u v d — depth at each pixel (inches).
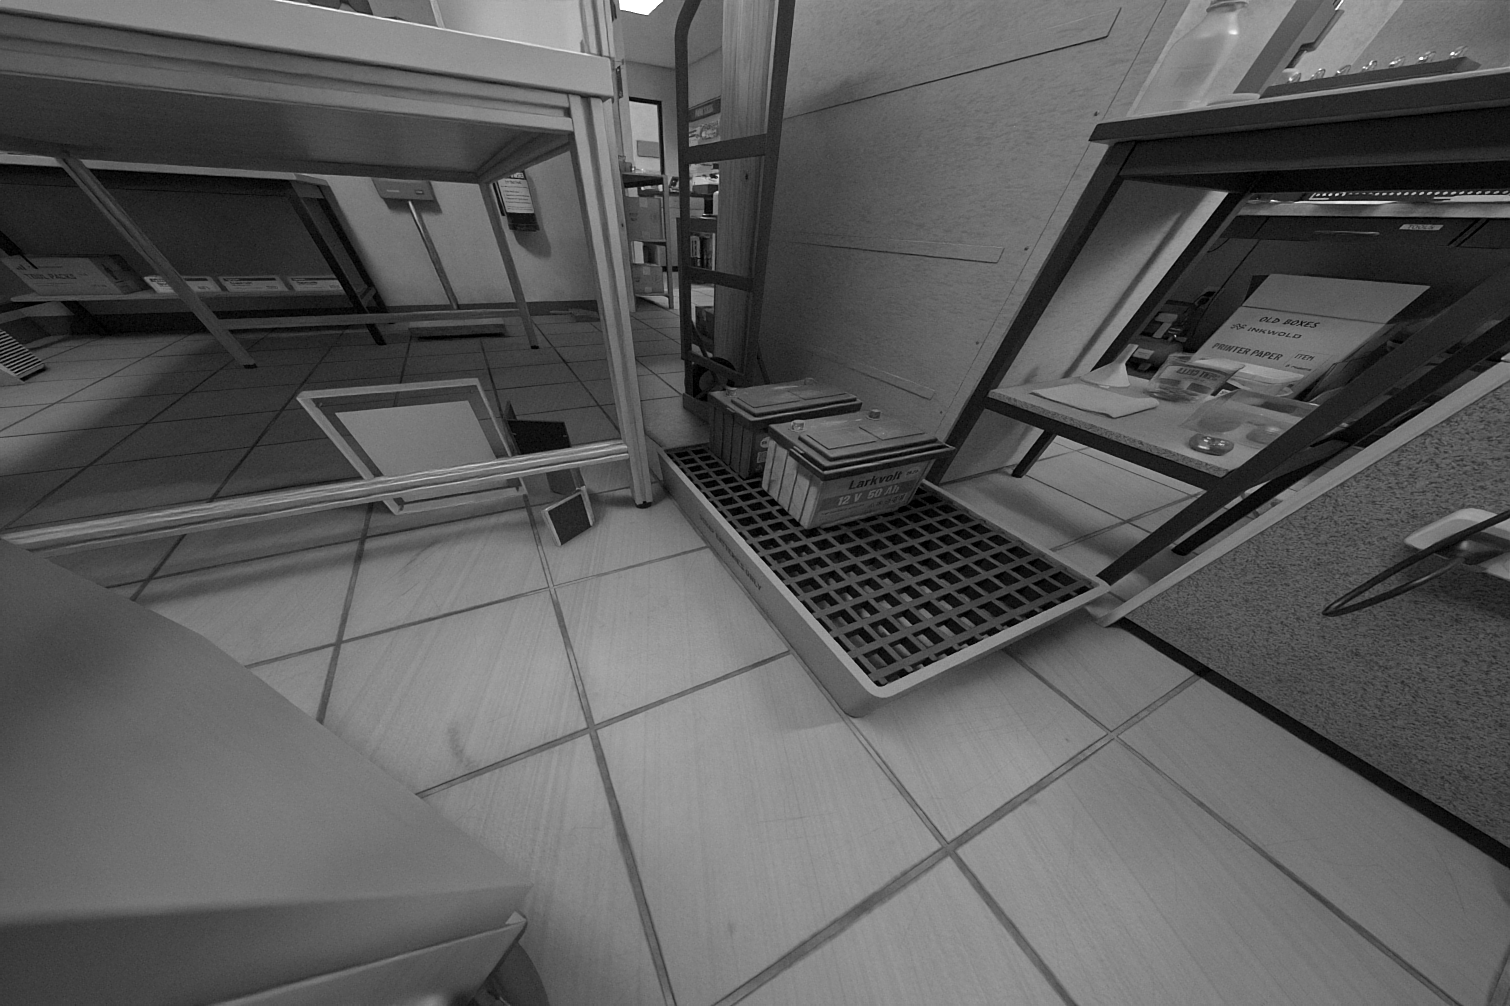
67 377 59.40
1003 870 17.36
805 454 25.60
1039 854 17.85
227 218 74.60
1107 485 44.37
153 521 22.72
